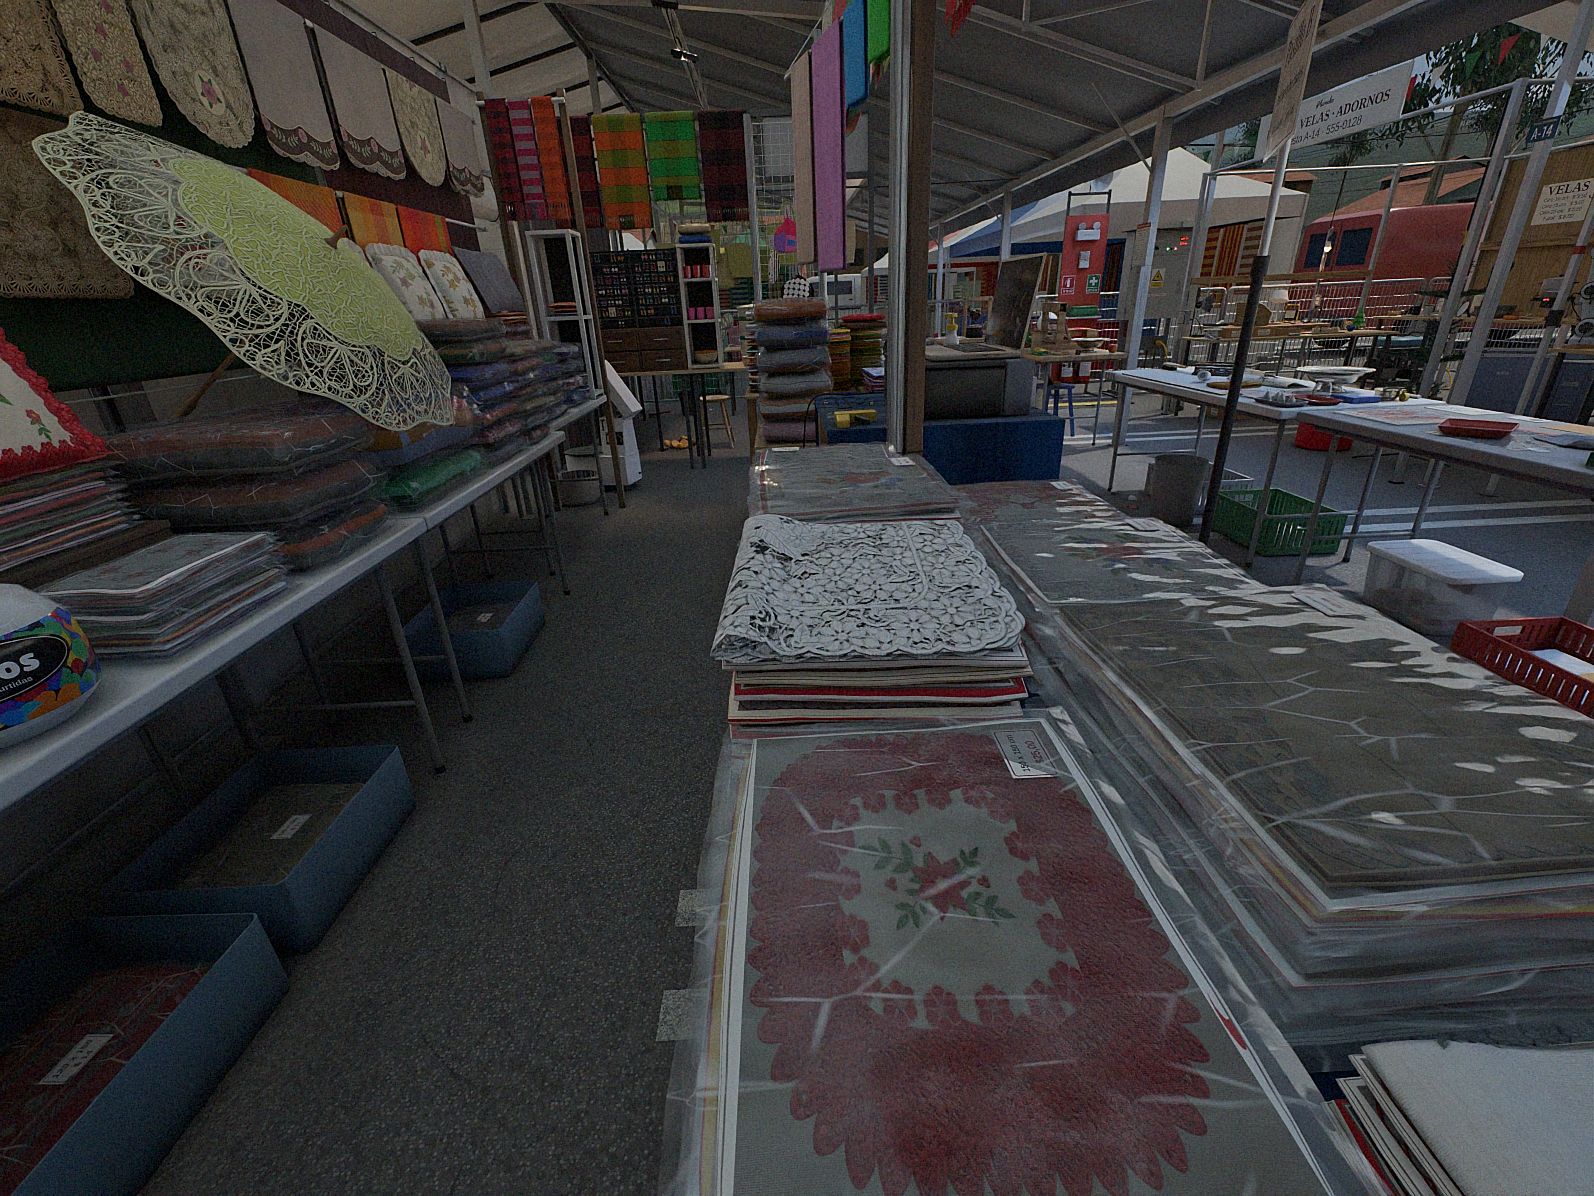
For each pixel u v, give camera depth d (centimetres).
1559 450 200.0
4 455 110.8
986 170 779.9
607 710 230.0
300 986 139.4
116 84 166.6
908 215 143.0
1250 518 339.7
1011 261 182.4
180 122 196.1
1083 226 776.2
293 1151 111.7
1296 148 502.4
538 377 289.8
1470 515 374.3
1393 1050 37.9
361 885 163.6
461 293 312.0
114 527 130.1
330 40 249.6
